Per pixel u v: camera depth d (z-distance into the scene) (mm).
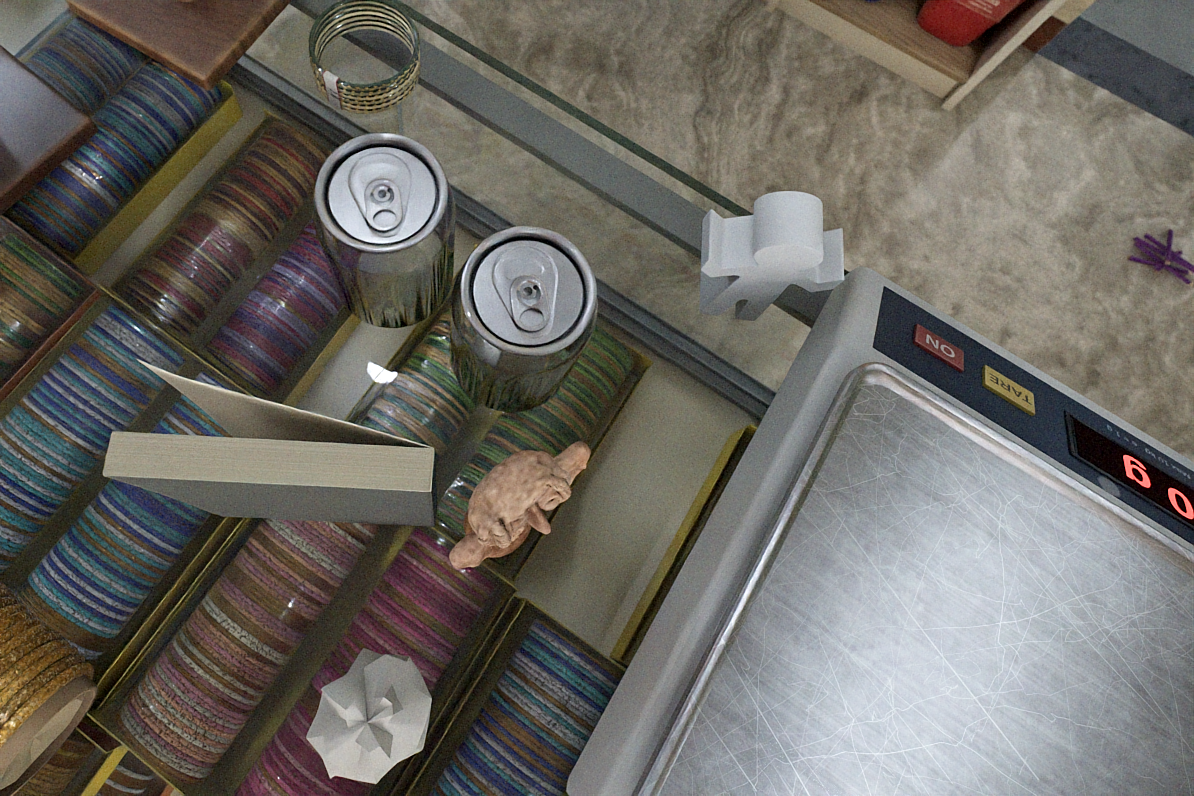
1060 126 1713
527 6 1743
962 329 446
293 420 319
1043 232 1616
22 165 477
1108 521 357
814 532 348
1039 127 1709
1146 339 1543
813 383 395
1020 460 363
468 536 302
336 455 283
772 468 377
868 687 327
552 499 283
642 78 1692
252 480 278
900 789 314
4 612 364
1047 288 1570
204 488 304
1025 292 1564
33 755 365
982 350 436
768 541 340
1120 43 1807
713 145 1643
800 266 407
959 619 338
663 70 1703
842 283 464
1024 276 1577
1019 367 437
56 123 489
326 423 303
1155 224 1639
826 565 343
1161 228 1636
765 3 1786
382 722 365
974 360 426
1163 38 1820
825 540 347
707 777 311
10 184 473
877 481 357
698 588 366
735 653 328
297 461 281
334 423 298
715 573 359
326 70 496
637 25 1742
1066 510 358
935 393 369
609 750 345
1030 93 1740
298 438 368
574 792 357
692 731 317
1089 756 322
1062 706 328
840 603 338
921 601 340
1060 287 1573
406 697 375
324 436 340
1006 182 1653
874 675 328
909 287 1552
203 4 528
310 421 309
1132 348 1535
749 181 1617
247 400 300
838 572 342
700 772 312
